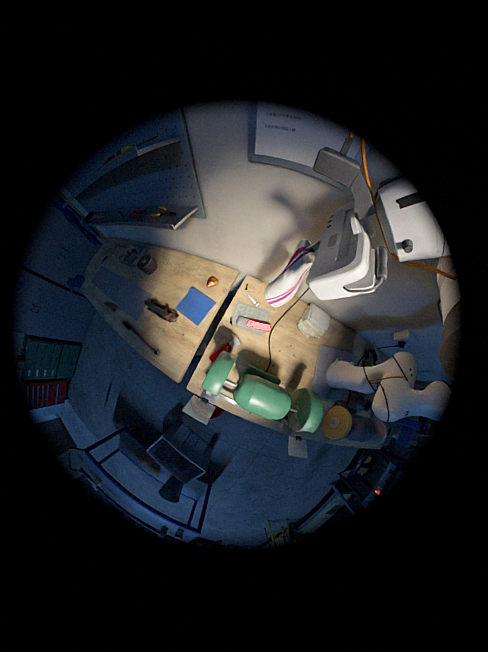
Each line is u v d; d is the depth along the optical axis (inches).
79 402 46.29
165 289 25.93
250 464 42.04
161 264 27.75
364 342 22.26
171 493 27.03
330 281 4.14
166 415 48.62
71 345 46.97
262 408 12.95
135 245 29.33
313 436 18.11
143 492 32.09
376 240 6.97
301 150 3.92
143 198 13.09
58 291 31.92
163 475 34.05
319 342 22.68
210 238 20.24
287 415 17.17
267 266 21.14
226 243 20.01
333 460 38.84
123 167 6.76
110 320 24.62
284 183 7.48
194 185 10.07
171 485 27.98
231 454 43.84
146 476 36.97
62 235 22.27
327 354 21.63
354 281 3.43
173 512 28.42
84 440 38.21
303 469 39.25
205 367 22.09
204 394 16.47
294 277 9.37
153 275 27.04
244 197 10.66
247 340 23.10
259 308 24.35
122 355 55.44
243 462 42.47
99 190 10.39
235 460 42.87
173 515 27.25
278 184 7.82
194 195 11.59
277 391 14.10
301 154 4.22
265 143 4.29
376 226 5.93
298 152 4.16
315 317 21.80
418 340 10.45
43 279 21.47
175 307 24.81
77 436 37.95
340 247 4.20
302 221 10.54
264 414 13.12
